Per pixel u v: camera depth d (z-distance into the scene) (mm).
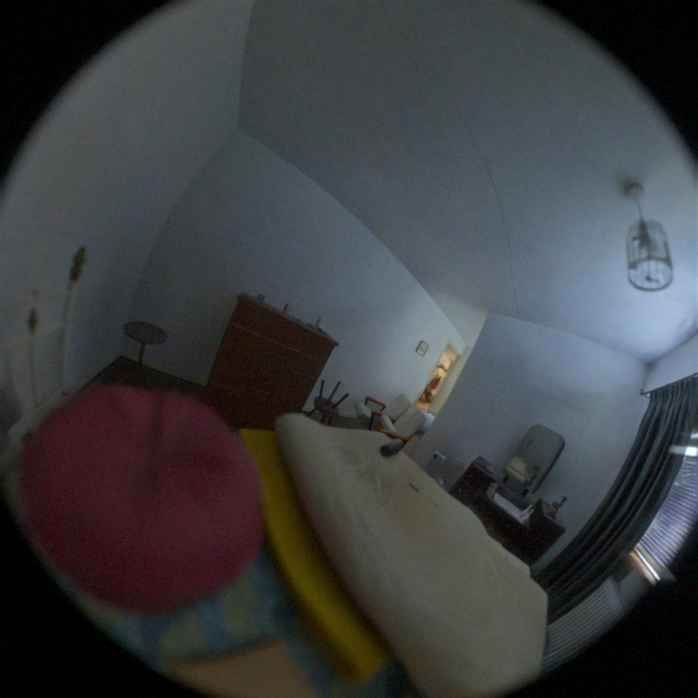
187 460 242
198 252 1161
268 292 1613
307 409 2264
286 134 910
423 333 3079
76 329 389
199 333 1365
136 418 215
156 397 305
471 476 1188
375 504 542
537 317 1497
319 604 183
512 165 518
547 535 533
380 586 221
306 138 920
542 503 803
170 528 103
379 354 2653
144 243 791
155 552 68
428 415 3642
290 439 686
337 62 332
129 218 522
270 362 1304
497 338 1942
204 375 1483
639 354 582
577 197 397
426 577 259
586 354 1085
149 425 237
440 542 413
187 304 1238
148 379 1035
